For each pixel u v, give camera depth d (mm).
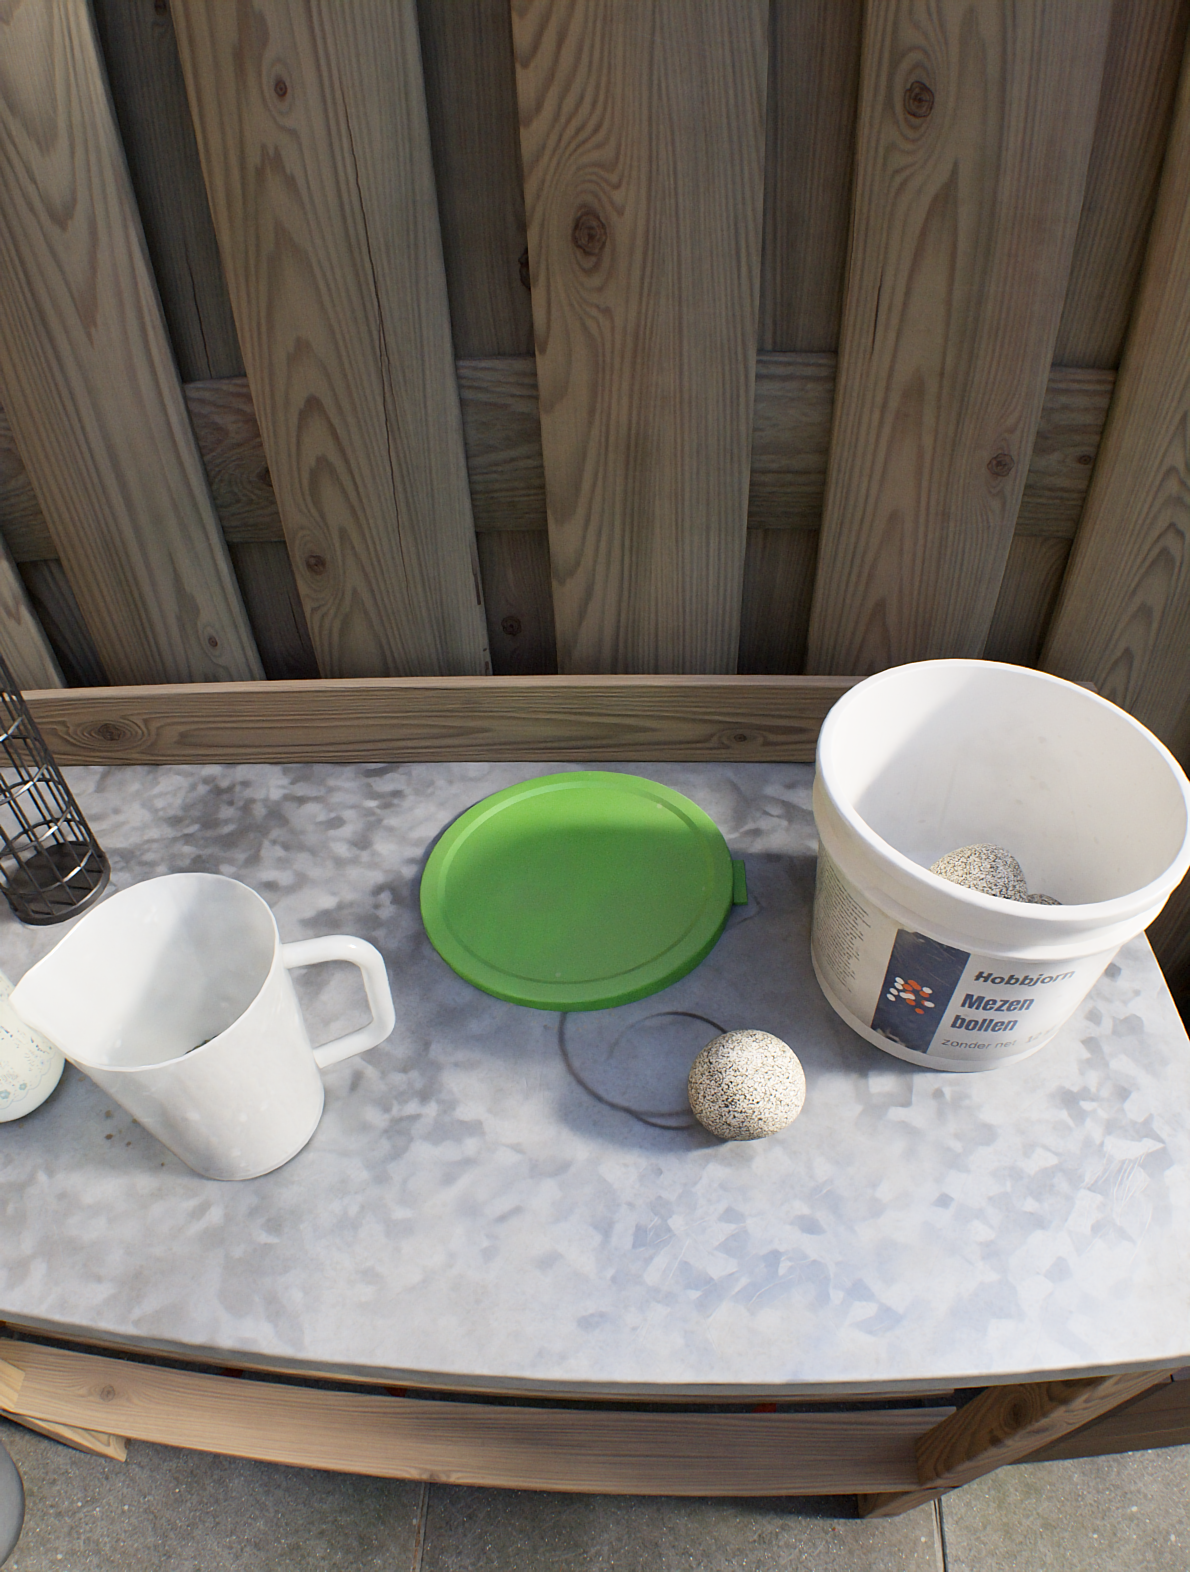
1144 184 448
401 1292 414
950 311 491
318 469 586
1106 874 488
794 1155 455
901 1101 473
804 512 607
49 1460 988
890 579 619
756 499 603
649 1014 523
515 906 578
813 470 585
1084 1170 434
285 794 673
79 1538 921
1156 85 409
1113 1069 474
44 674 714
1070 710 485
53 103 423
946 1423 688
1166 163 422
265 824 651
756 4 387
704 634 661
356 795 668
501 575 672
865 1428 778
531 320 543
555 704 646
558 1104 484
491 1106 485
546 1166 459
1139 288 474
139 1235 434
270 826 649
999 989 418
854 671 674
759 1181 447
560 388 542
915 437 547
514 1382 390
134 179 481
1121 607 617
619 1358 388
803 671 689
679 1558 913
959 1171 441
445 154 474
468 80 445
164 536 623
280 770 693
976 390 522
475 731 667
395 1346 395
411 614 662
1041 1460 925
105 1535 926
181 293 533
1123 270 486
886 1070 487
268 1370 845
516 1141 470
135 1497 962
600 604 649
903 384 524
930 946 416
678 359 526
